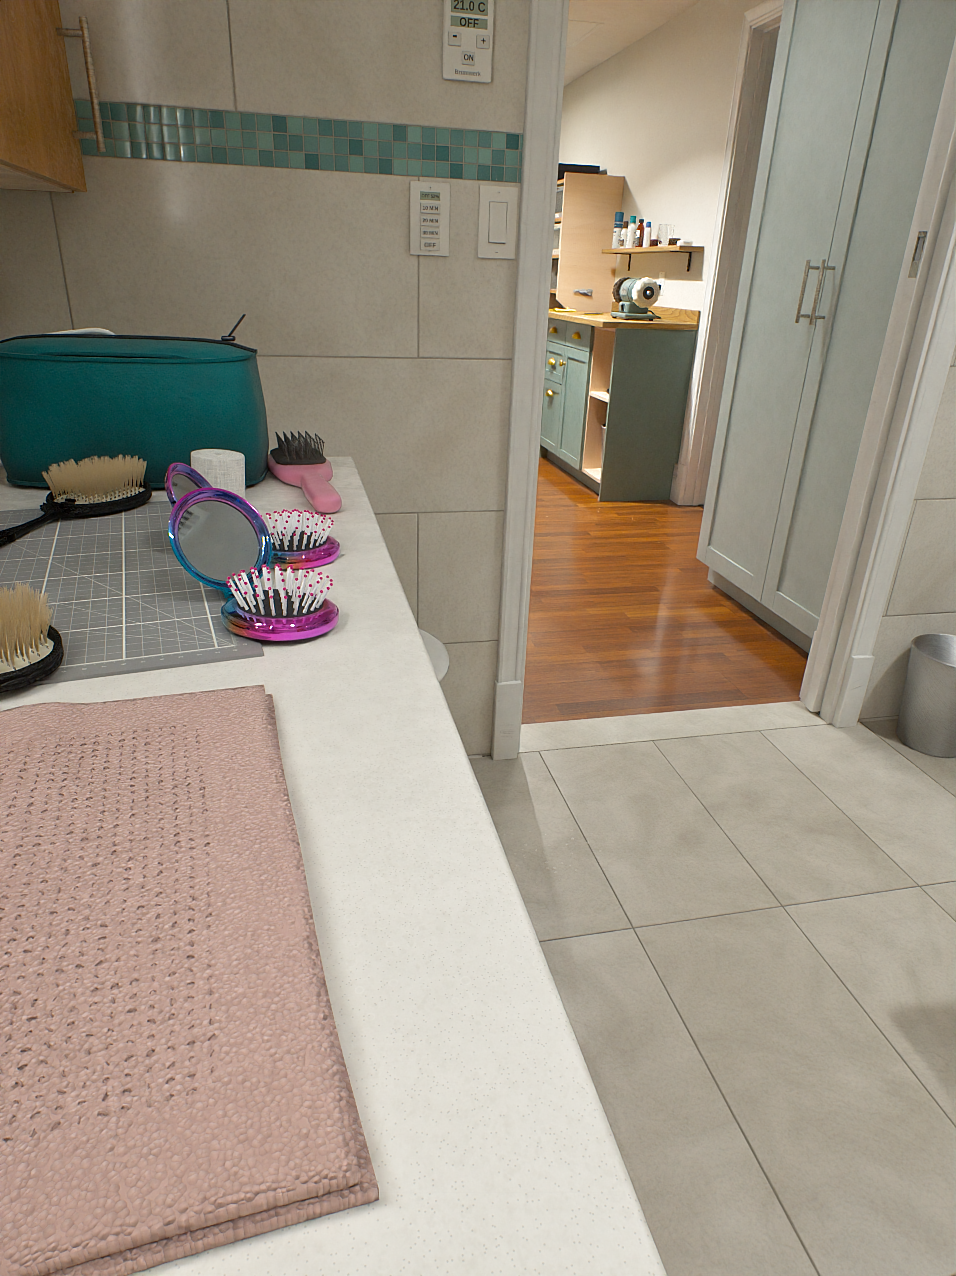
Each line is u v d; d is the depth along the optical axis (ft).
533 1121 0.707
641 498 14.017
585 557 11.066
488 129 4.586
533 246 4.865
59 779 1.092
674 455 13.811
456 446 5.317
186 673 1.453
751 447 8.898
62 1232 0.580
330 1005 0.790
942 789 6.214
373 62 4.335
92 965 0.808
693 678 7.808
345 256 4.700
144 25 4.061
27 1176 0.615
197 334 4.702
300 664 1.502
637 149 14.678
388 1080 0.738
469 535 5.601
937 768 6.485
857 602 6.600
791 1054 4.026
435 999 0.822
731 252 12.150
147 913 0.875
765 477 8.671
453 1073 0.746
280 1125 0.658
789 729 6.971
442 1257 0.607
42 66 3.554
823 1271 3.144
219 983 0.788
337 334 4.868
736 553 9.340
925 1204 3.388
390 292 4.834
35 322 4.499
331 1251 0.608
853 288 7.157
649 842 5.504
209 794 1.068
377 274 4.777
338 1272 0.595
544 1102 0.723
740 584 9.249
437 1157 0.675
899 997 4.374
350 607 1.763
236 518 1.802
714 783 6.179
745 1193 3.403
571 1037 0.789
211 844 0.977
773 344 8.378
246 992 0.777
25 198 4.253
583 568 10.645
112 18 4.023
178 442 2.528
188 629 1.609
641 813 5.800
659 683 7.686
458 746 1.262
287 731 1.284
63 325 4.535
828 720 7.067
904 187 6.505
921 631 6.870
